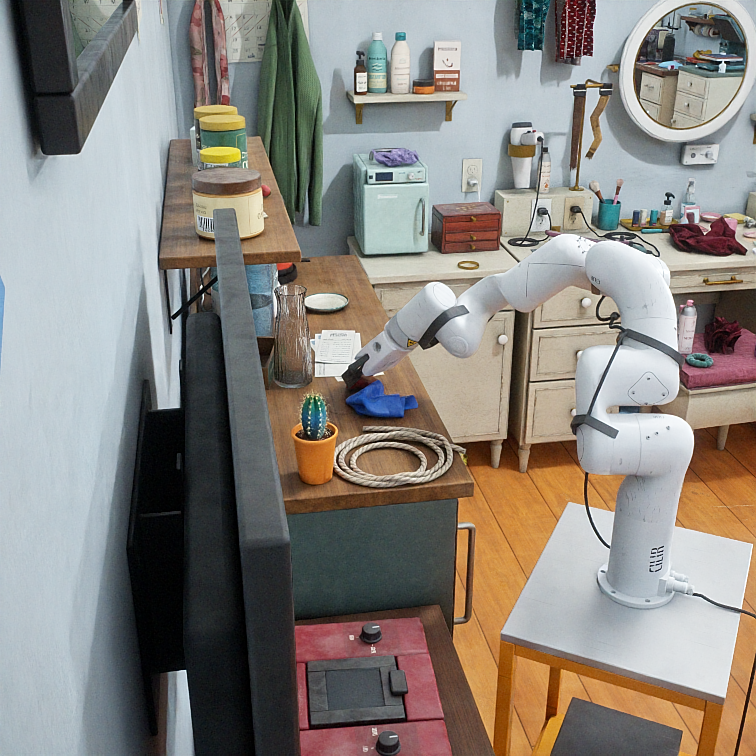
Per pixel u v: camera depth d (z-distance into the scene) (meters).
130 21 0.907
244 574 0.538
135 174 1.145
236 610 0.650
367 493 1.616
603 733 1.833
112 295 0.793
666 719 2.296
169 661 0.875
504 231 3.317
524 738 2.242
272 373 2.020
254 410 0.676
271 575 0.540
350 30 3.082
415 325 1.804
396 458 1.718
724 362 3.069
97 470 0.624
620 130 3.380
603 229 3.394
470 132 3.289
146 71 1.548
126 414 0.832
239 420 0.662
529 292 1.677
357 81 3.042
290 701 0.580
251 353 0.768
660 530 1.490
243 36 3.026
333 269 2.691
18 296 0.417
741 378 3.020
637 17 3.226
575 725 1.852
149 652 0.815
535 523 3.062
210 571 0.686
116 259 0.847
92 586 0.565
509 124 3.301
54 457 0.474
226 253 1.010
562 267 1.625
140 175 1.229
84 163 0.676
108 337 0.742
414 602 1.733
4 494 0.364
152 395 1.149
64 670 0.458
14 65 0.447
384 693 1.368
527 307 1.703
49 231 0.509
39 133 0.472
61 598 0.464
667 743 1.810
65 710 0.453
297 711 0.587
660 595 1.545
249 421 0.660
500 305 1.841
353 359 2.115
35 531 0.415
